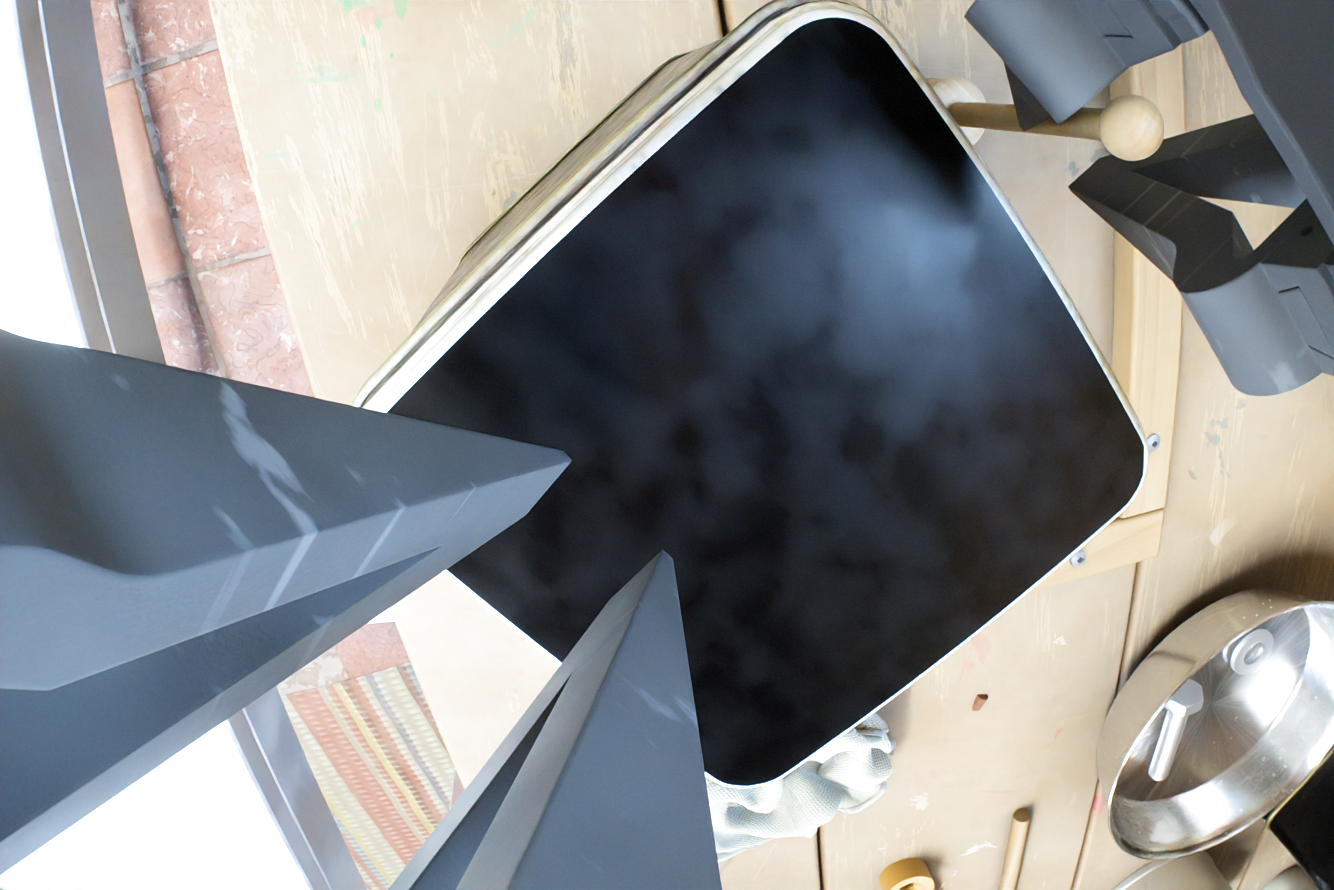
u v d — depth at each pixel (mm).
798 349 111
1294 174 54
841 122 99
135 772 60
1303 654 323
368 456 62
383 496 60
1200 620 295
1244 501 296
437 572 85
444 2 203
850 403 115
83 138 234
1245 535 303
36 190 211
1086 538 129
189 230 1030
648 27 211
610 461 115
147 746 57
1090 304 255
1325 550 314
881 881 357
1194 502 292
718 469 117
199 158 994
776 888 356
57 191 217
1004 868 364
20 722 52
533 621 124
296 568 54
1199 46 222
